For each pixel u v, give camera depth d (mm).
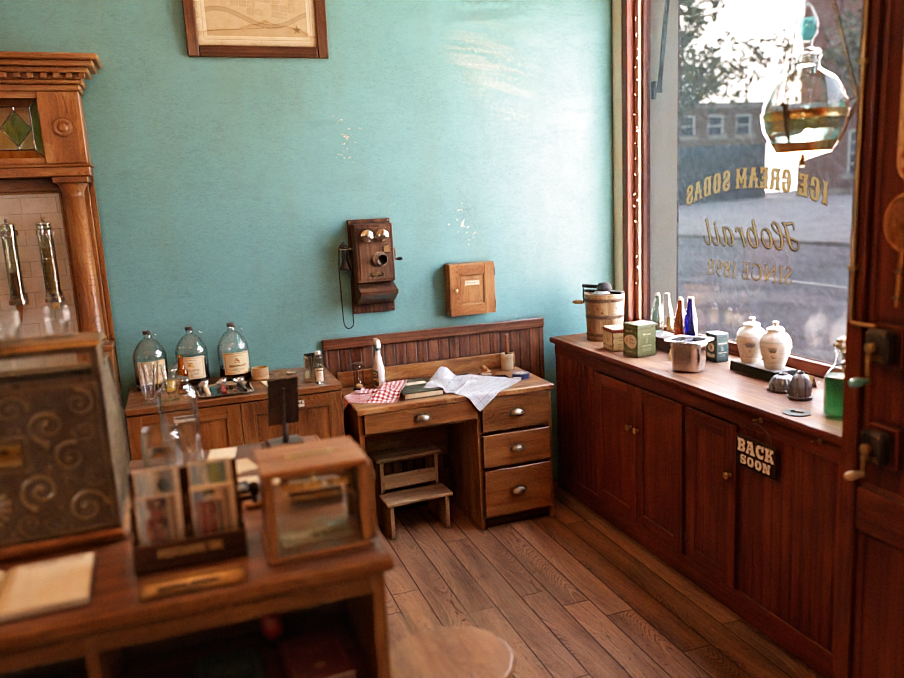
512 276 4769
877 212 2194
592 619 3438
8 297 3859
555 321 4914
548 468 4435
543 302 4866
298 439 2393
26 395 1721
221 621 1611
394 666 1956
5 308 3862
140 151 3986
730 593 3446
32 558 1760
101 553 1766
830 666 2934
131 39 3896
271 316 4330
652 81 4677
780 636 3173
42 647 1504
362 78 4290
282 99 4171
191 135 4053
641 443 3971
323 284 4397
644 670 3065
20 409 1722
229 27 4015
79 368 1842
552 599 3619
